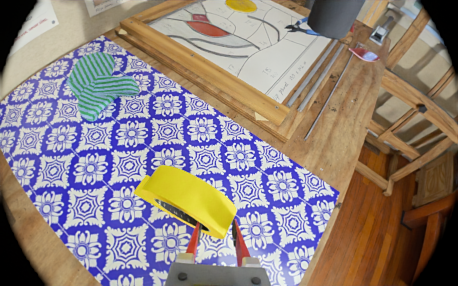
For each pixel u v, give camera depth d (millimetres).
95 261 251
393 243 1185
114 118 369
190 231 292
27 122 336
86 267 245
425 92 1179
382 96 1393
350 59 581
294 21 619
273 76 464
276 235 306
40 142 322
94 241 263
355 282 1042
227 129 393
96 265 249
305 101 429
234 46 492
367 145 1571
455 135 939
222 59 469
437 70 1043
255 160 367
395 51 946
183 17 533
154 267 260
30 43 354
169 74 447
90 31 464
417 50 1060
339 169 384
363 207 1292
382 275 1073
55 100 370
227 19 564
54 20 369
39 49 381
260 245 295
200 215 200
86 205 286
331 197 351
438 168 1296
